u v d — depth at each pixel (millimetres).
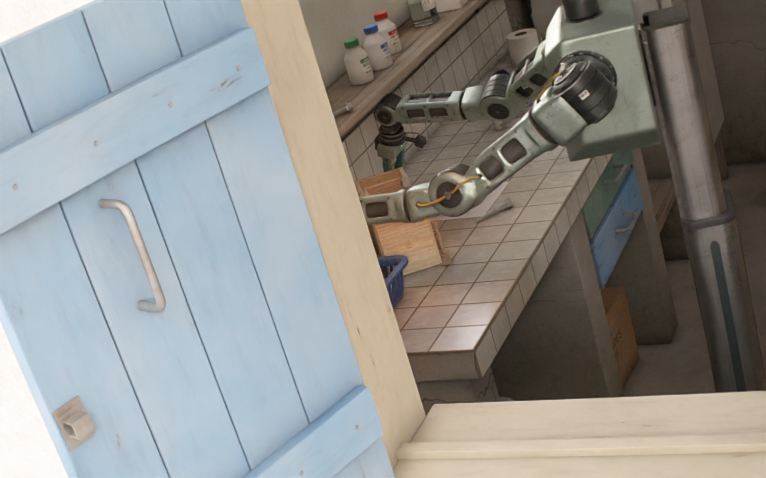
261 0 1546
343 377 1611
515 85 3032
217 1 1431
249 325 1494
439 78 4046
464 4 3862
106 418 1356
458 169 2586
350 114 3115
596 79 2426
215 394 1463
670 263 4657
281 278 1526
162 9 1377
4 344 1883
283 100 1573
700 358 4000
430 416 1843
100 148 1307
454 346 2651
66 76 1295
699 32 4860
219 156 1447
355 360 1625
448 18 3752
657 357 4081
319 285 1572
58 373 1309
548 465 1647
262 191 1497
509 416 1783
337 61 3483
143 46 1362
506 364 3593
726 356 2818
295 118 1595
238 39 1431
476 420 1798
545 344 3515
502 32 4569
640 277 4067
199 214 1431
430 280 2982
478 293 2849
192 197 1423
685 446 1578
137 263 1374
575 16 2604
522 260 2943
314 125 1636
